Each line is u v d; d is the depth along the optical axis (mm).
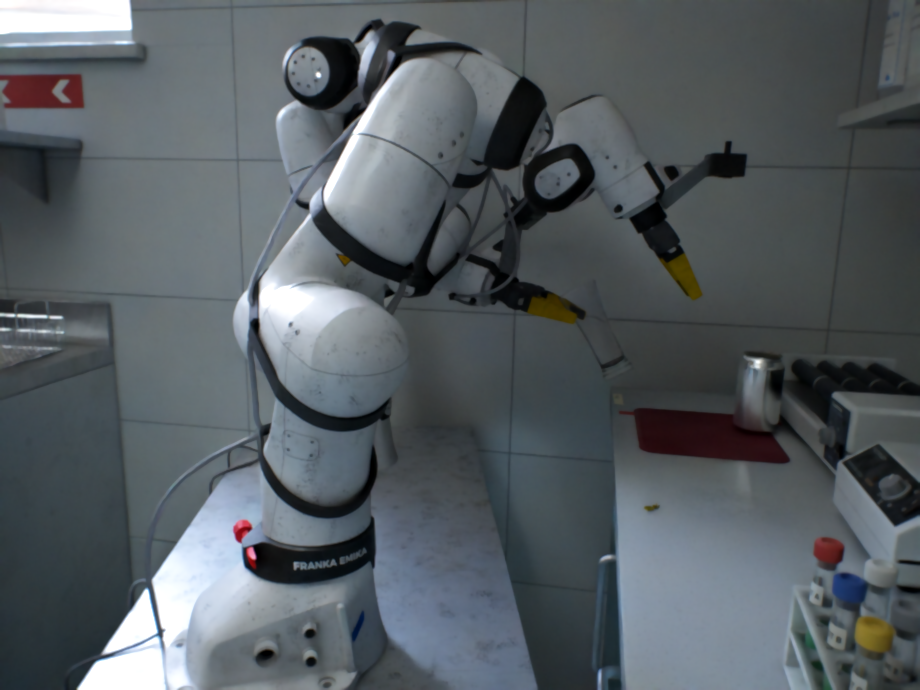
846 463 806
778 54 1282
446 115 679
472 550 975
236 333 731
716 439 1078
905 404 884
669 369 1429
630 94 1341
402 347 620
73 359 1528
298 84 1059
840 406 907
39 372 1436
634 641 580
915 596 657
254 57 1460
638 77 1333
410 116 667
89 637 1630
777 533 777
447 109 679
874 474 750
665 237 1024
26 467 1417
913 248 1304
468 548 981
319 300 617
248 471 1236
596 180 1050
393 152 662
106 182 1576
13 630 1409
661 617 614
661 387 1439
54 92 1554
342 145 1177
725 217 1353
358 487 698
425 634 785
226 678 675
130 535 1750
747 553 731
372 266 690
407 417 1553
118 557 1716
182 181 1542
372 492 1160
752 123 1312
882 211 1301
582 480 1508
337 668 703
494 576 909
